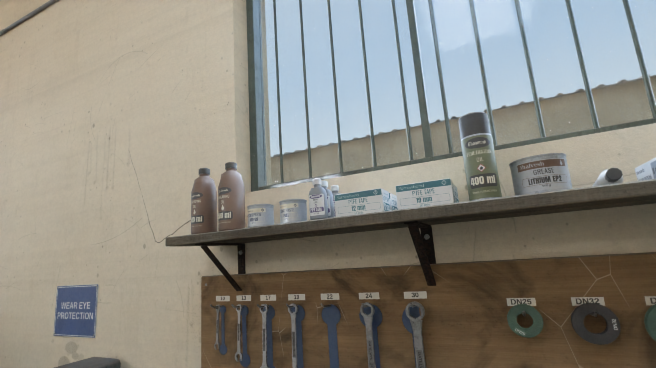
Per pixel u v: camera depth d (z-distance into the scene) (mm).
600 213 802
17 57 2150
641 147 788
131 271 1438
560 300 795
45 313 1646
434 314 903
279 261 1146
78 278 1579
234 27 1400
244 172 1325
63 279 1626
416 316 921
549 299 804
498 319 841
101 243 1546
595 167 819
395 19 1196
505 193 891
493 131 1011
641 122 862
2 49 2256
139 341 1361
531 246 850
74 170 1716
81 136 1733
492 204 703
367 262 1019
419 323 889
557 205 663
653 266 735
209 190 1104
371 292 982
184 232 1344
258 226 940
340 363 990
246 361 1121
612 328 721
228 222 1028
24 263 1784
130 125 1581
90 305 1511
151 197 1452
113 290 1468
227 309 1183
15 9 2260
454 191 849
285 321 1083
